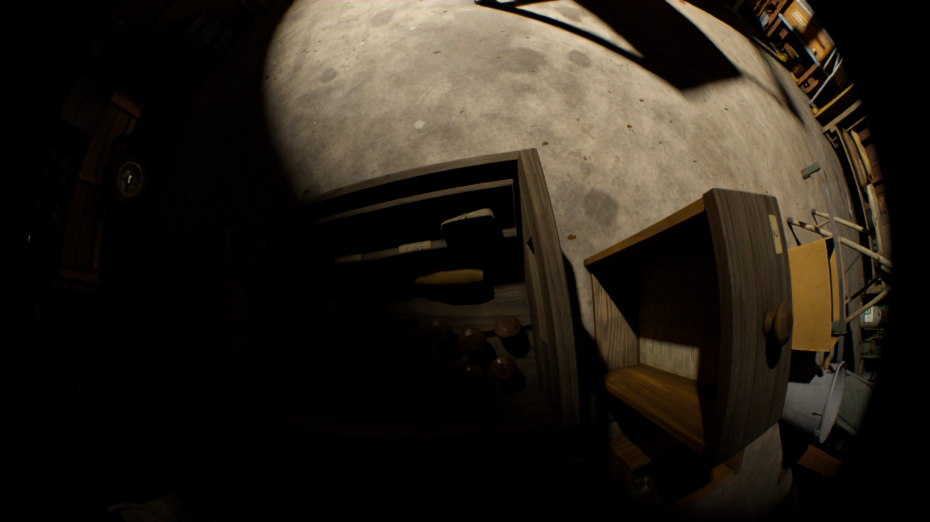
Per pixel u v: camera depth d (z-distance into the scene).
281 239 0.387
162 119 1.008
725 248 0.140
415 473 0.489
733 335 0.128
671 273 0.355
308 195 0.618
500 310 0.367
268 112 0.706
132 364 0.684
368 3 0.765
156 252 0.722
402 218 0.398
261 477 0.516
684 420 0.195
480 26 0.658
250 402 0.264
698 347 0.276
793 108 0.466
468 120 0.598
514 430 0.238
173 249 0.693
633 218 0.522
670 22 0.611
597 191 0.540
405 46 0.672
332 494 0.494
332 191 0.291
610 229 0.525
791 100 0.472
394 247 0.393
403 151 0.603
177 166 0.787
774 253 0.127
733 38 0.574
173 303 0.653
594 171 0.547
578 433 0.468
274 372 0.333
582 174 0.549
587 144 0.559
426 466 0.490
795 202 0.436
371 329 0.382
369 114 0.636
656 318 0.402
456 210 0.391
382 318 0.382
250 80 0.781
